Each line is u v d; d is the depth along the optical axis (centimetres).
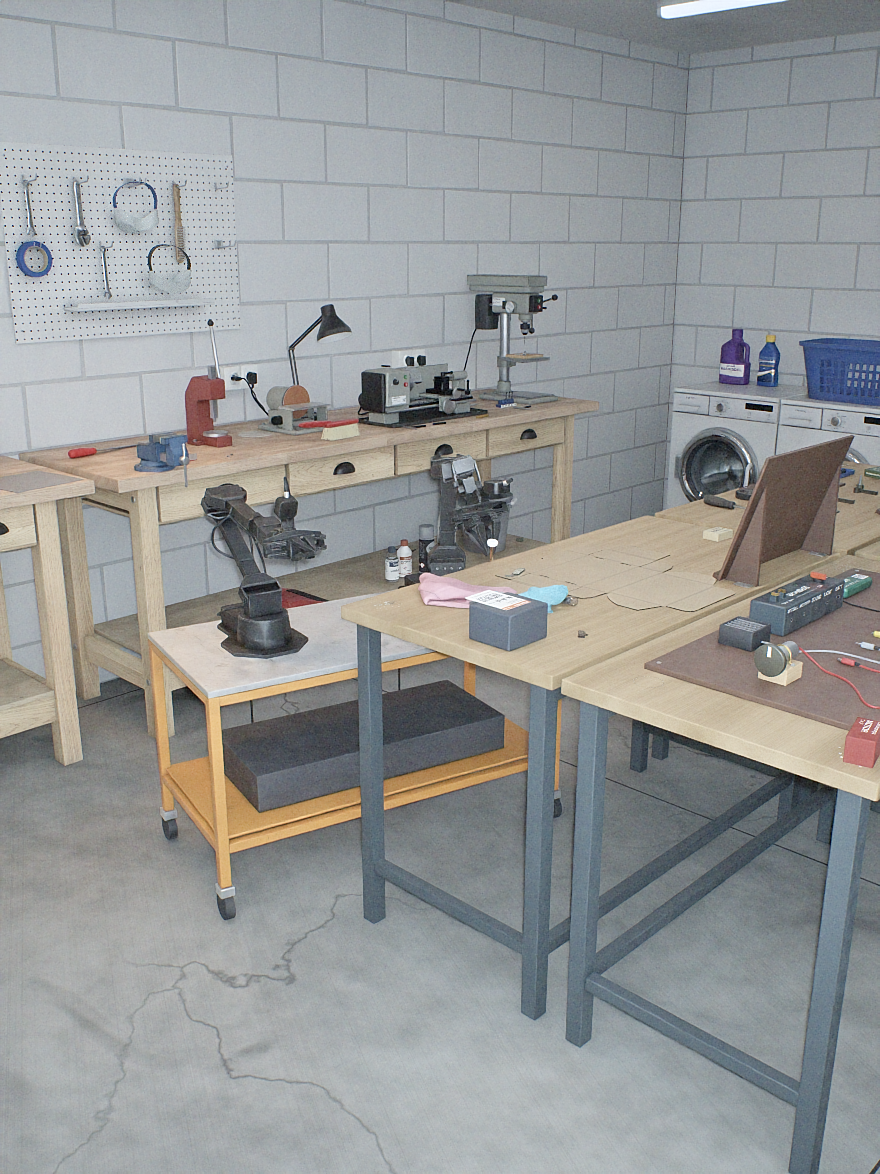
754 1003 238.2
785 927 264.8
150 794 329.6
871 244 546.1
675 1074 217.7
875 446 506.3
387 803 283.7
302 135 425.0
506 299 480.8
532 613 220.2
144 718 382.4
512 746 310.5
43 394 372.7
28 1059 221.7
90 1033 229.2
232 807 276.9
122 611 412.9
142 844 302.0
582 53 529.6
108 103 367.1
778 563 277.5
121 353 390.2
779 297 585.6
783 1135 202.4
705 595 251.3
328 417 444.3
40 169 353.0
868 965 250.5
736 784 335.2
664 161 595.0
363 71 439.3
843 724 182.3
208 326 410.4
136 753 356.1
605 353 593.2
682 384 638.5
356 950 256.6
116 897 277.4
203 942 259.5
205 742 364.0
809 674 202.8
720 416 560.8
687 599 248.5
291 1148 199.9
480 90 486.9
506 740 314.2
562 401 488.6
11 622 381.9
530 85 508.9
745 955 254.4
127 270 382.3
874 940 259.5
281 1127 204.7
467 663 341.6
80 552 383.6
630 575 266.5
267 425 414.9
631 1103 210.4
